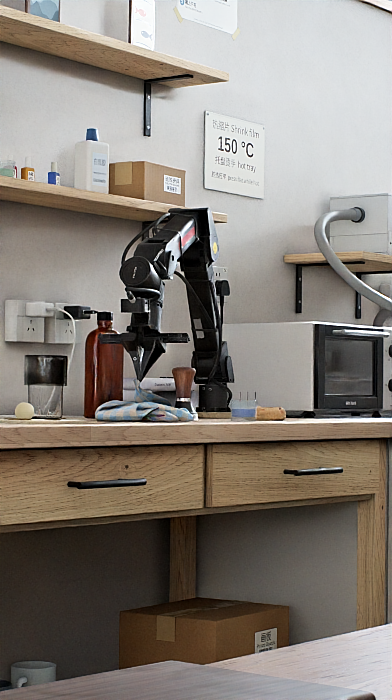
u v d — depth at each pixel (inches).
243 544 145.07
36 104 133.41
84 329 138.21
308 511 141.04
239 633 127.87
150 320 116.70
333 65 172.02
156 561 146.21
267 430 117.35
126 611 129.86
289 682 16.18
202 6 152.60
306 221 167.40
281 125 163.65
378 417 153.03
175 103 149.05
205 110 152.91
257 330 145.62
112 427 102.82
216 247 129.09
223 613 129.43
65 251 136.26
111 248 141.27
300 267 165.80
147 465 107.66
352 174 175.10
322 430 123.54
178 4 149.50
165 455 109.28
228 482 115.32
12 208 130.95
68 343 134.53
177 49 149.36
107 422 109.77
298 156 166.23
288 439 119.65
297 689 15.80
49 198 128.40
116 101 141.99
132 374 143.56
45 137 134.29
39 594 133.28
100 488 103.64
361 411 161.97
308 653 22.36
